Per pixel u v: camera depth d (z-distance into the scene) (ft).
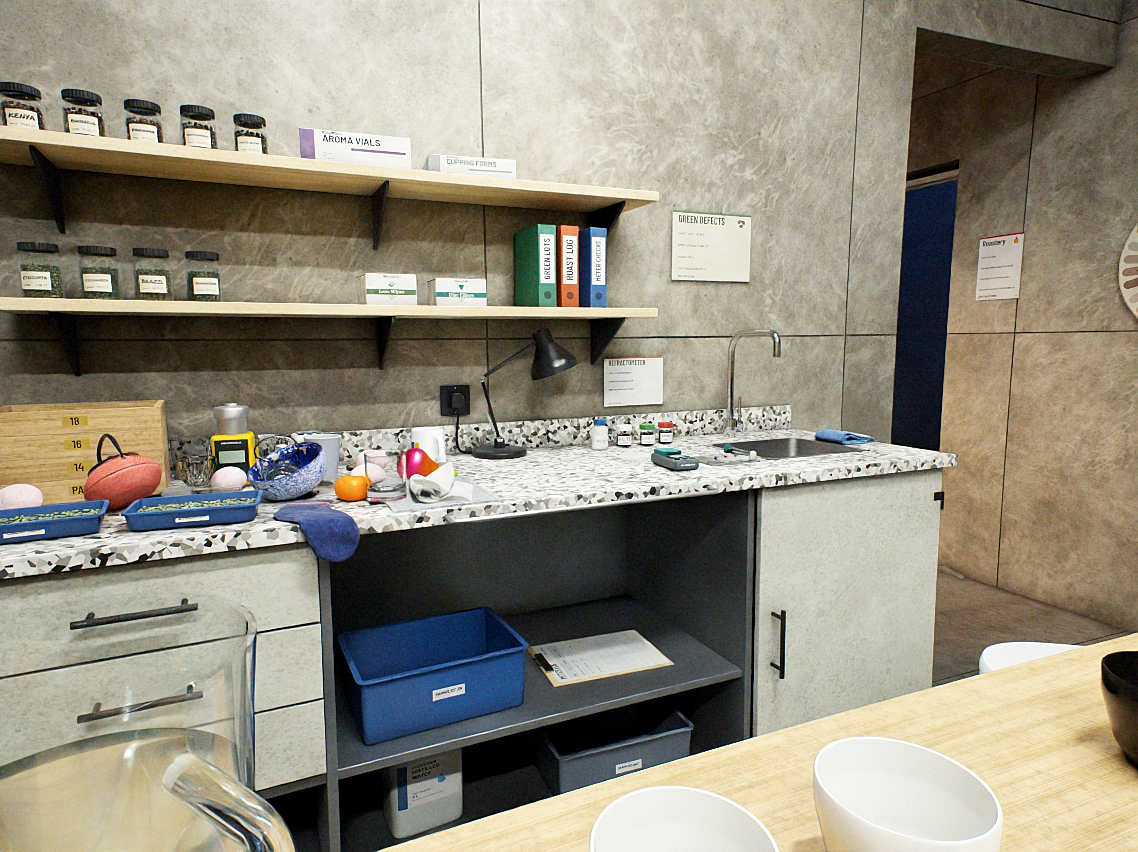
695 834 1.201
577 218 6.865
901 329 22.712
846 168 8.159
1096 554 10.318
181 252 5.542
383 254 6.156
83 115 4.717
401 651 5.660
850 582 6.065
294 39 5.704
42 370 5.273
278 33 5.655
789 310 8.057
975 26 8.710
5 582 3.620
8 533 3.768
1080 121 10.207
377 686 4.746
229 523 4.143
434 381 6.463
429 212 6.278
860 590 6.124
